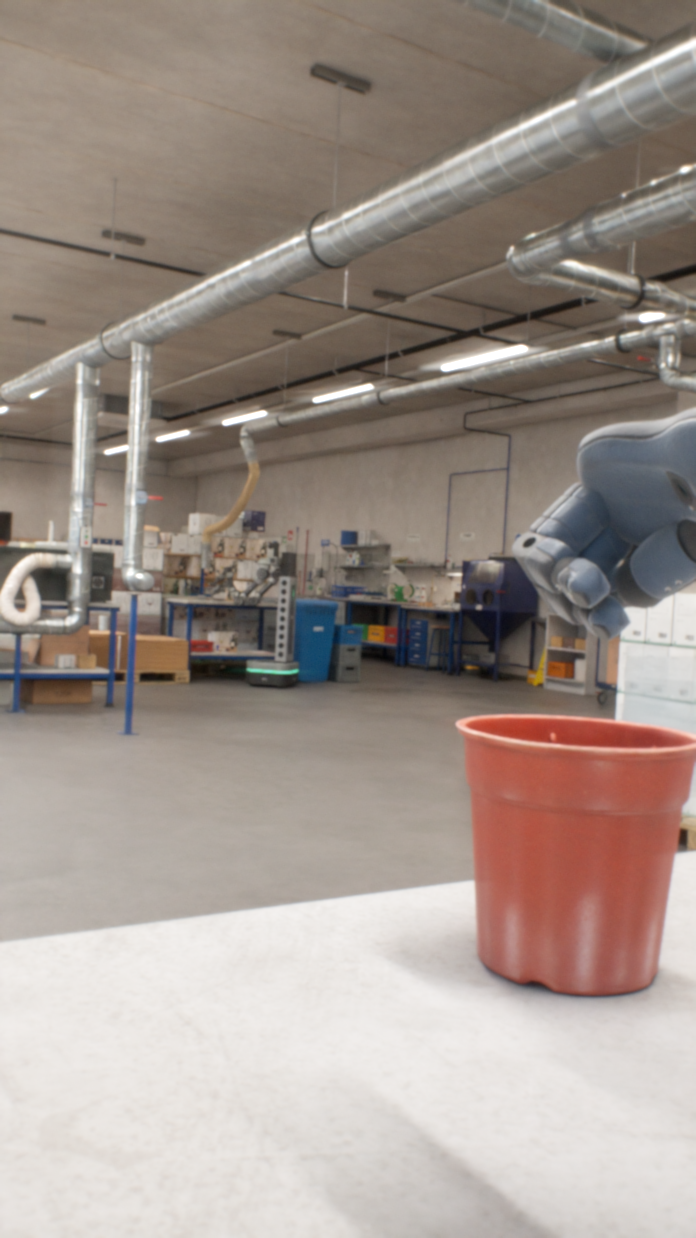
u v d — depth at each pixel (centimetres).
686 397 1038.1
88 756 617.2
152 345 703.8
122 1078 51.5
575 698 1131.7
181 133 575.0
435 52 474.5
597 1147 47.4
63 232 754.8
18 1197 41.3
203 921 75.6
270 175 627.7
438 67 487.4
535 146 365.3
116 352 741.9
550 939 65.1
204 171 627.0
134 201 684.4
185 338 1069.0
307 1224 40.5
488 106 523.8
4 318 1024.6
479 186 396.5
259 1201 41.9
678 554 41.5
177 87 521.2
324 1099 50.5
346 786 567.4
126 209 700.3
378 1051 56.0
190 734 724.9
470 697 1082.3
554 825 64.3
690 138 547.8
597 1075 54.5
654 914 66.2
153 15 455.4
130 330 700.5
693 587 1022.9
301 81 508.1
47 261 828.3
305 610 1132.3
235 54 485.4
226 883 374.6
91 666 850.1
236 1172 43.8
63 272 855.7
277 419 1018.5
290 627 1080.5
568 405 1181.4
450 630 1350.4
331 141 575.7
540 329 957.5
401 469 1590.1
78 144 597.2
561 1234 40.8
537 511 1325.1
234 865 398.8
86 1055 53.7
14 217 728.1
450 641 1349.6
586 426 1255.6
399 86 507.9
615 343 638.6
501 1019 61.1
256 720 815.8
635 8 430.3
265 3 441.2
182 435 1805.0
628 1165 46.0
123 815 471.4
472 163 392.2
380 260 780.5
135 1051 54.5
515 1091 52.3
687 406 1036.6
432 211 424.0
